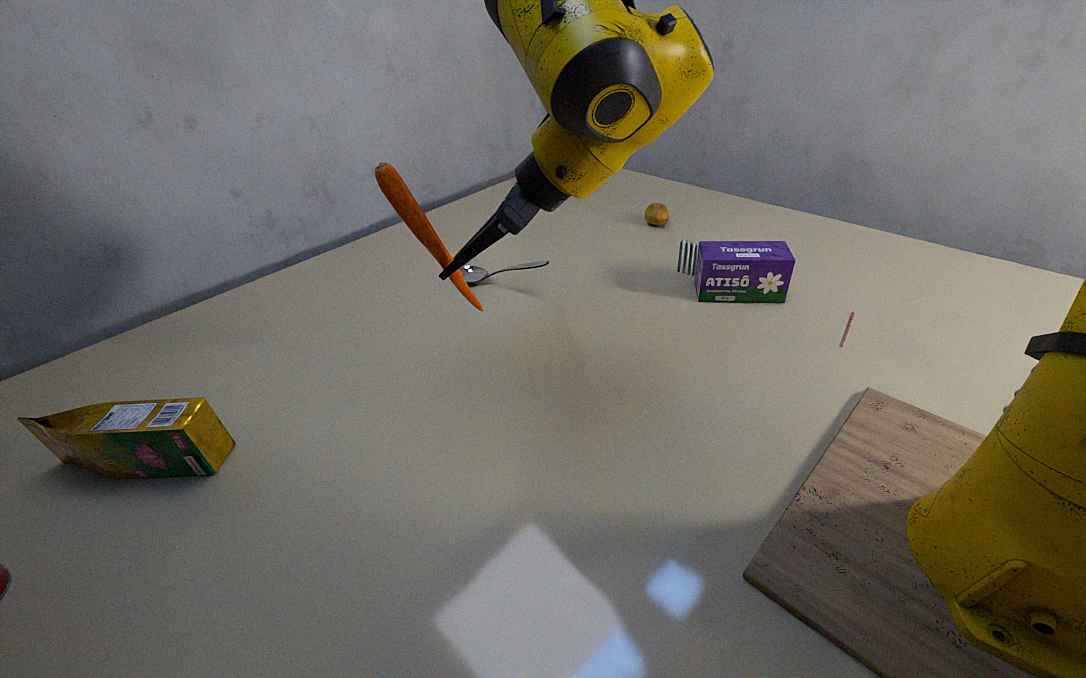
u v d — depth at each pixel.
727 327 0.755
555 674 0.404
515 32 0.409
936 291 0.797
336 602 0.461
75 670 0.428
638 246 0.980
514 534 0.504
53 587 0.489
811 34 1.044
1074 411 0.315
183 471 0.583
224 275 1.120
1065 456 0.326
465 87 1.379
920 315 0.750
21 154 0.828
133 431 0.541
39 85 0.813
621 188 1.226
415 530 0.515
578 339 0.754
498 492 0.545
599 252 0.970
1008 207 0.960
